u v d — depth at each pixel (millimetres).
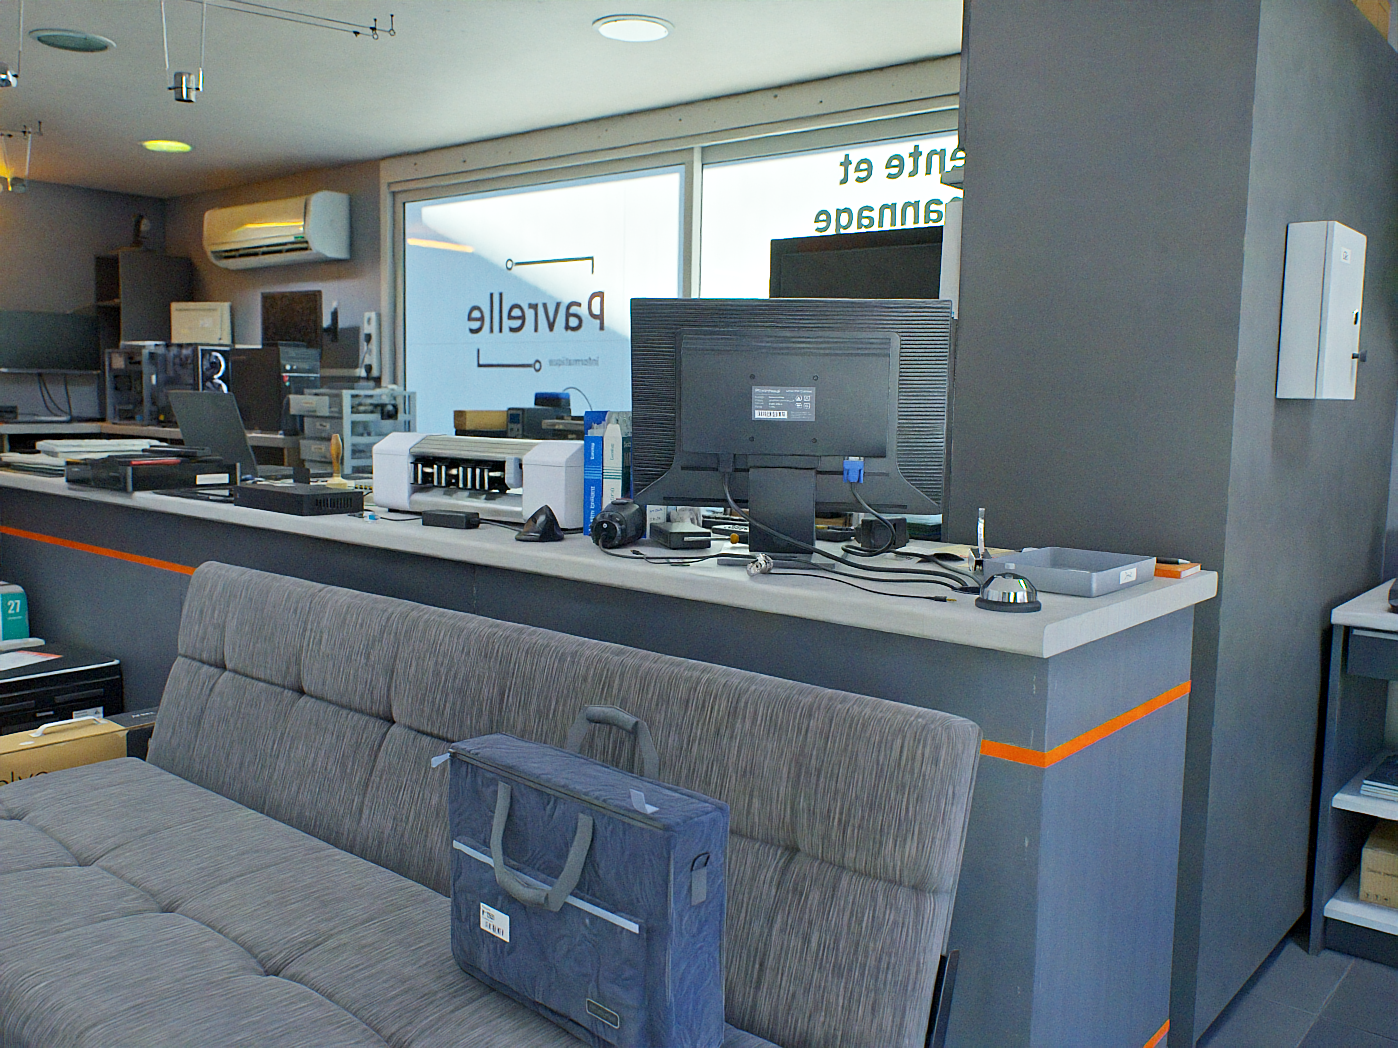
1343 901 2605
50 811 2132
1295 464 2258
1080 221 2086
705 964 1337
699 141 4304
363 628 2117
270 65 3930
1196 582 1869
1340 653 2505
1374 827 2933
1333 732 2524
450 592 2285
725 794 1569
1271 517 2162
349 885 1822
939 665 1619
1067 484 2131
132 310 6411
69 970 1545
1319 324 2063
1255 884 2282
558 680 1797
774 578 1775
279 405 5163
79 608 3352
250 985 1530
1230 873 2146
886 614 1586
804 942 1453
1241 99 1906
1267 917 2372
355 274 5702
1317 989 2429
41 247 6350
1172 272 1991
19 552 3597
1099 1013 1753
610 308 4697
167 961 1576
